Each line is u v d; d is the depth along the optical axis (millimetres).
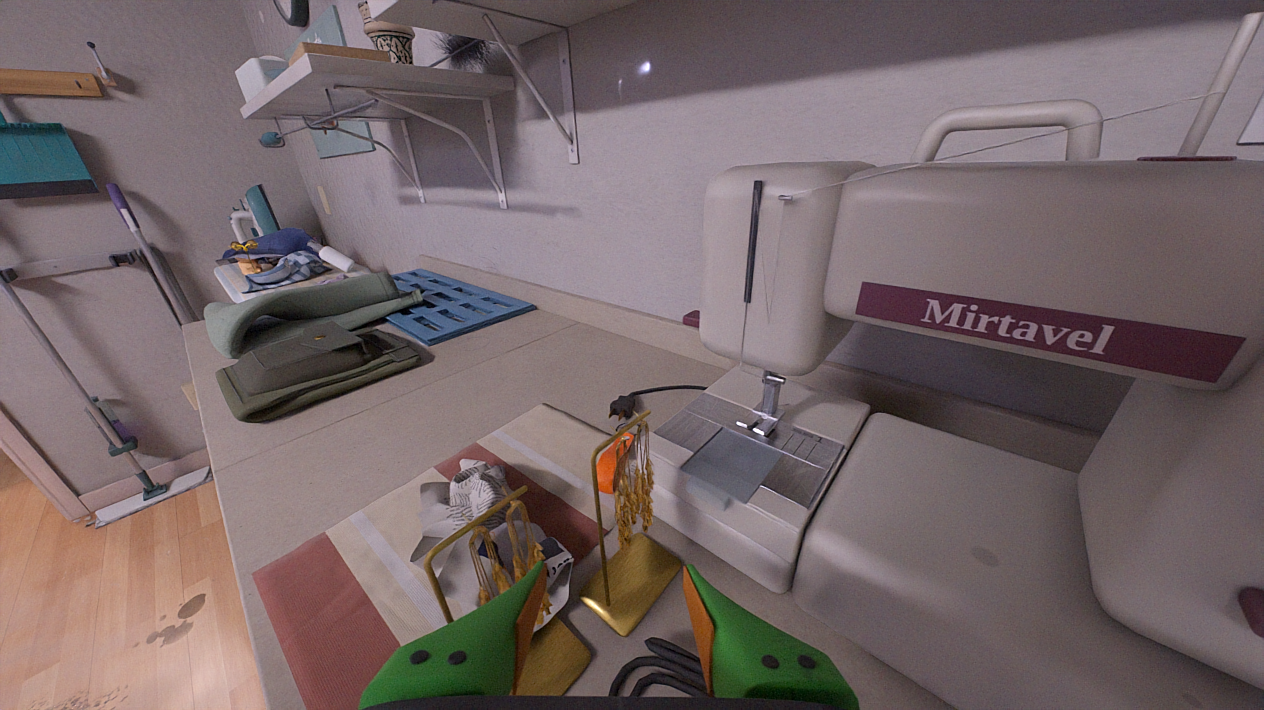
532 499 367
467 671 97
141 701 997
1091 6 273
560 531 333
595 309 725
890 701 223
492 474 354
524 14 511
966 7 312
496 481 333
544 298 822
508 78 672
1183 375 142
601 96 573
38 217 1328
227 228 1683
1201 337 136
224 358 686
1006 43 305
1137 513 168
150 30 1399
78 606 1231
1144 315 144
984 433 392
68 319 1432
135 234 1449
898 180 182
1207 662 157
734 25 427
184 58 1474
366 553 321
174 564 1360
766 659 103
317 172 1636
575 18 535
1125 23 266
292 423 498
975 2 308
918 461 280
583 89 590
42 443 1458
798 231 211
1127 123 280
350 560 317
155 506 1608
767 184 216
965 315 179
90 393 1516
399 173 1114
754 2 407
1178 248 133
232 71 1574
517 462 415
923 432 308
